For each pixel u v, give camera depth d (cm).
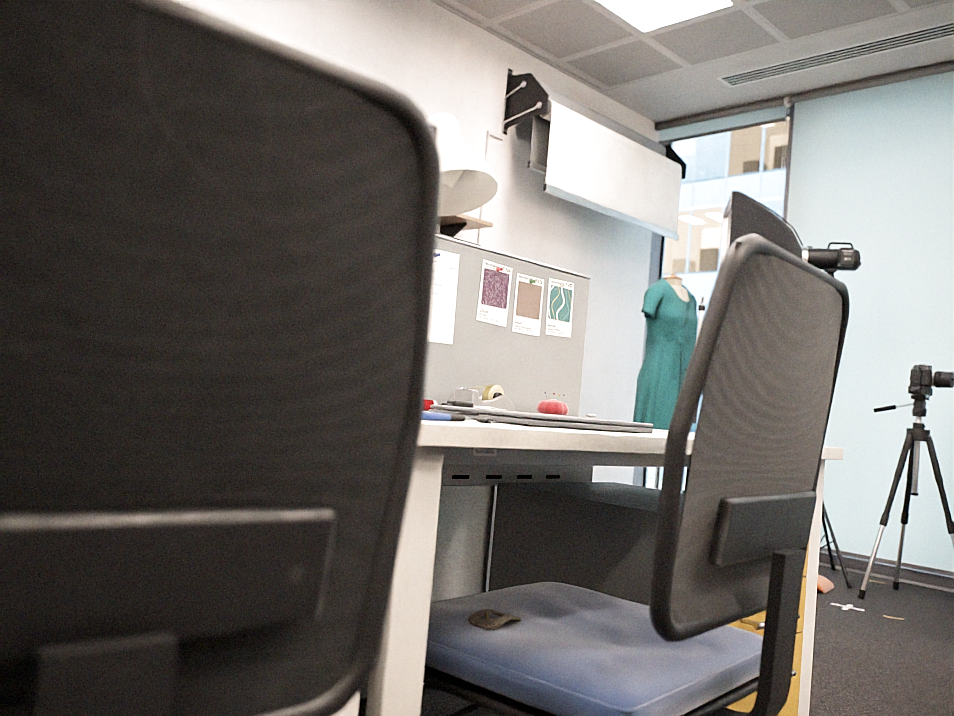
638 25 442.3
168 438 50.0
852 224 482.1
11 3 41.0
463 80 452.7
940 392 439.7
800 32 433.6
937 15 403.4
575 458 139.5
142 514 47.5
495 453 125.6
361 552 61.0
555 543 162.8
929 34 422.5
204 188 48.4
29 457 45.2
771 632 98.1
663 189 537.9
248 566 51.9
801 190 506.4
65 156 43.4
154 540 47.7
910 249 457.9
